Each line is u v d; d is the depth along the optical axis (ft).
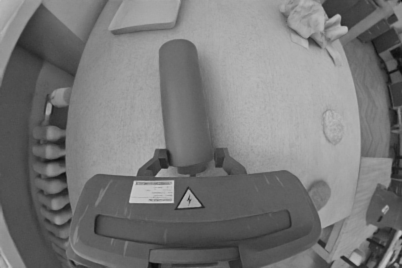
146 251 0.192
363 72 3.405
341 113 0.636
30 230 0.468
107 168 0.618
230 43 0.643
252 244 0.199
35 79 0.630
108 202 0.264
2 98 0.311
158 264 0.240
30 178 0.632
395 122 3.364
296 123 0.630
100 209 0.246
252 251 0.182
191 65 0.469
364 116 3.319
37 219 0.599
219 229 0.243
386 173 0.720
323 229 3.167
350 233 0.698
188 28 0.645
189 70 0.462
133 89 0.631
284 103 0.633
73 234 0.180
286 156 0.624
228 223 0.254
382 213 0.477
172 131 0.455
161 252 0.176
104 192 0.284
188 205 0.279
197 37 0.643
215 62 0.638
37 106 0.718
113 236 0.209
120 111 0.628
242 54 0.641
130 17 0.642
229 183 0.329
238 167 0.406
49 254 0.565
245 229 0.240
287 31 0.651
